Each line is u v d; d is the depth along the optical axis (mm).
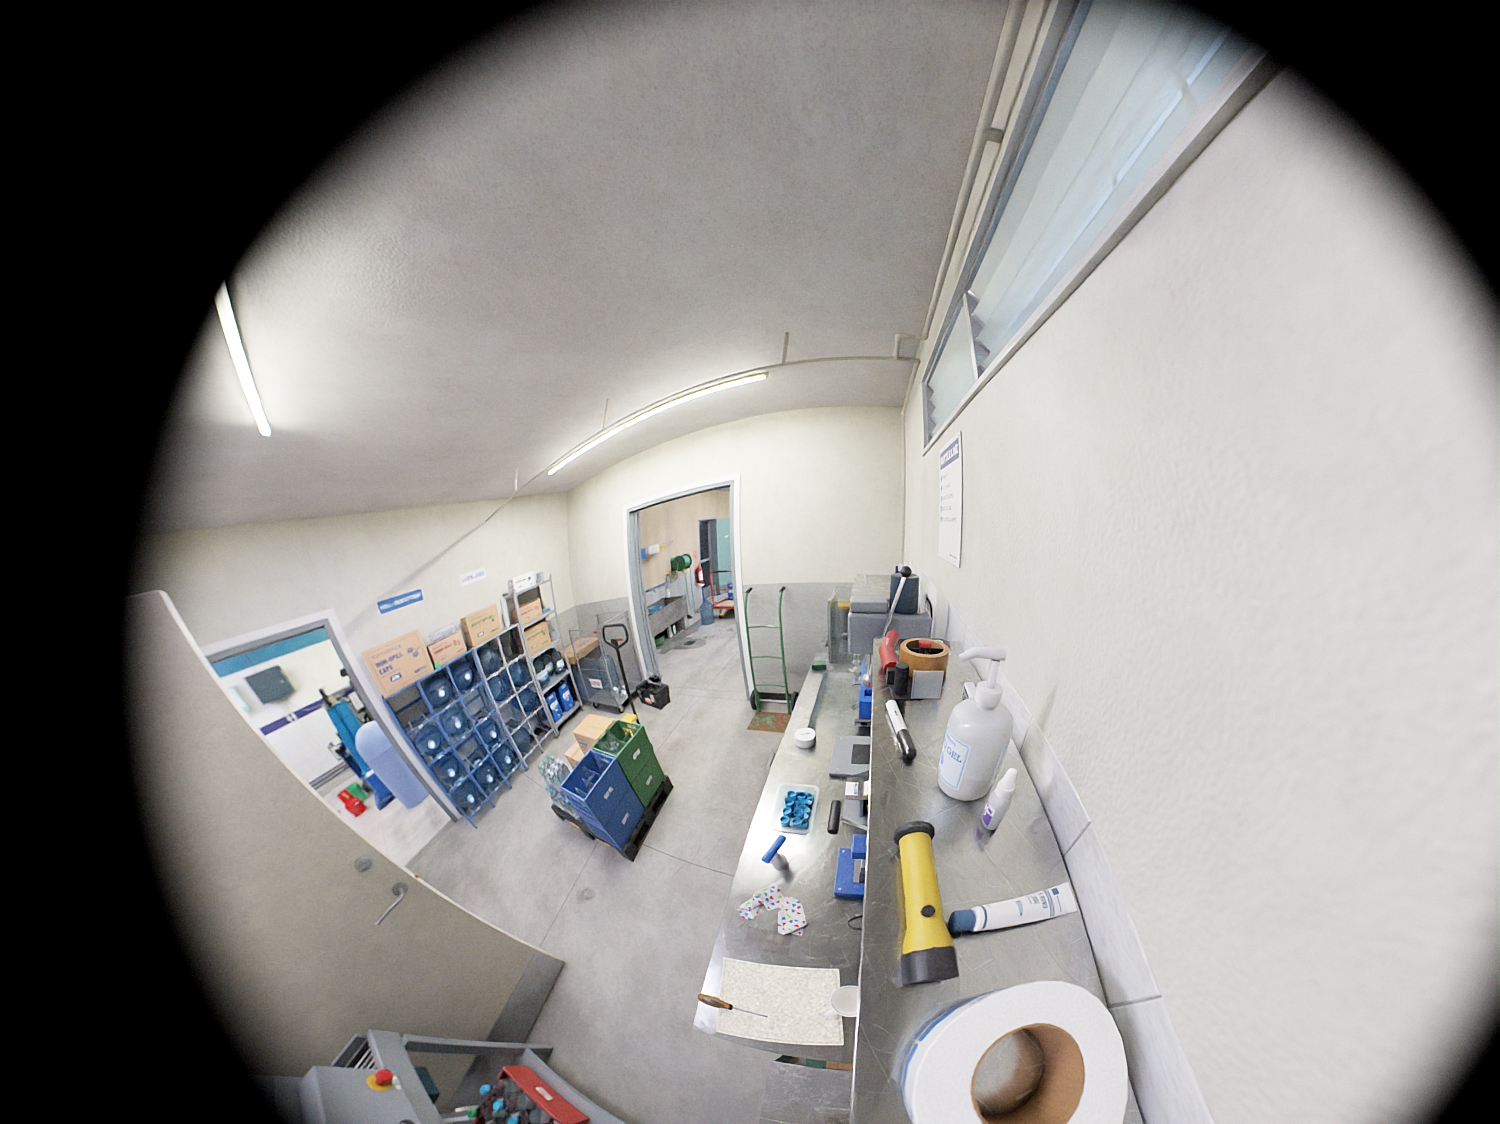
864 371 1294
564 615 2623
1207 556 89
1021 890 213
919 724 487
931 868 230
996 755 307
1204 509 80
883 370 1270
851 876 741
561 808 1253
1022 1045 62
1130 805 162
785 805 990
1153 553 147
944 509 915
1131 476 146
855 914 643
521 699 1859
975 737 301
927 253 265
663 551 4927
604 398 801
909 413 1589
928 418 1116
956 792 336
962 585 783
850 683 2031
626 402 976
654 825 1626
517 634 1711
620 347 466
